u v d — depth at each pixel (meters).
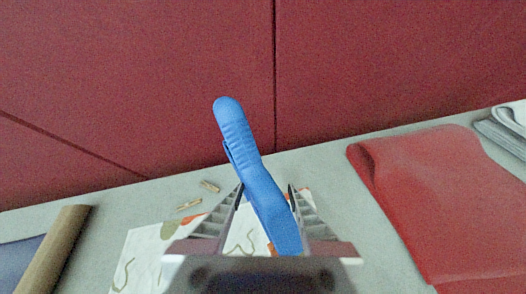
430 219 0.360
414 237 0.340
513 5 0.348
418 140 0.439
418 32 0.350
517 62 0.535
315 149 0.501
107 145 0.417
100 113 0.335
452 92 0.602
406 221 0.359
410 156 0.445
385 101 0.548
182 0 0.220
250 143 0.139
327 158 0.479
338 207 0.391
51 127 0.335
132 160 0.496
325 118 0.550
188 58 0.284
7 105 0.279
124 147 0.439
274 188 0.127
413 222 0.357
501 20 0.374
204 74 0.316
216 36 0.266
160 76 0.299
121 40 0.241
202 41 0.267
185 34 0.253
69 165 0.448
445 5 0.313
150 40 0.249
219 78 0.331
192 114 0.396
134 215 0.397
